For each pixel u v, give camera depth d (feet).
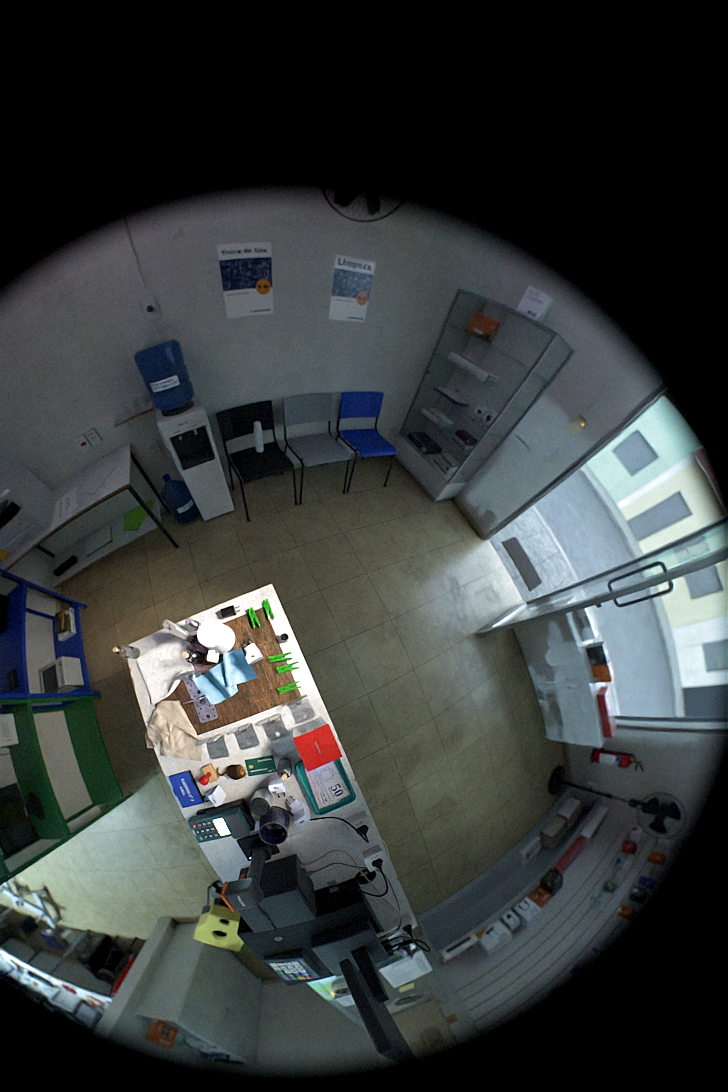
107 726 4.621
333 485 6.336
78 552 4.833
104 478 3.230
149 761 4.478
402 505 6.232
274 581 5.529
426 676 5.037
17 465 2.109
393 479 6.517
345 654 5.146
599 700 2.865
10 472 2.077
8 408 1.304
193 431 3.524
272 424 4.432
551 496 7.909
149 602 5.383
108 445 3.301
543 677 4.444
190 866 3.826
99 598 5.407
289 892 1.132
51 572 5.143
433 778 4.446
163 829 4.060
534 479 3.452
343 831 1.642
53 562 5.130
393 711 4.851
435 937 2.654
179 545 5.773
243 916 1.050
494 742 4.602
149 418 3.247
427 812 4.229
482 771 4.425
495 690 4.937
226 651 1.974
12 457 2.076
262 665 1.988
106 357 1.691
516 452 3.508
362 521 6.013
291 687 1.910
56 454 2.722
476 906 2.958
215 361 2.656
